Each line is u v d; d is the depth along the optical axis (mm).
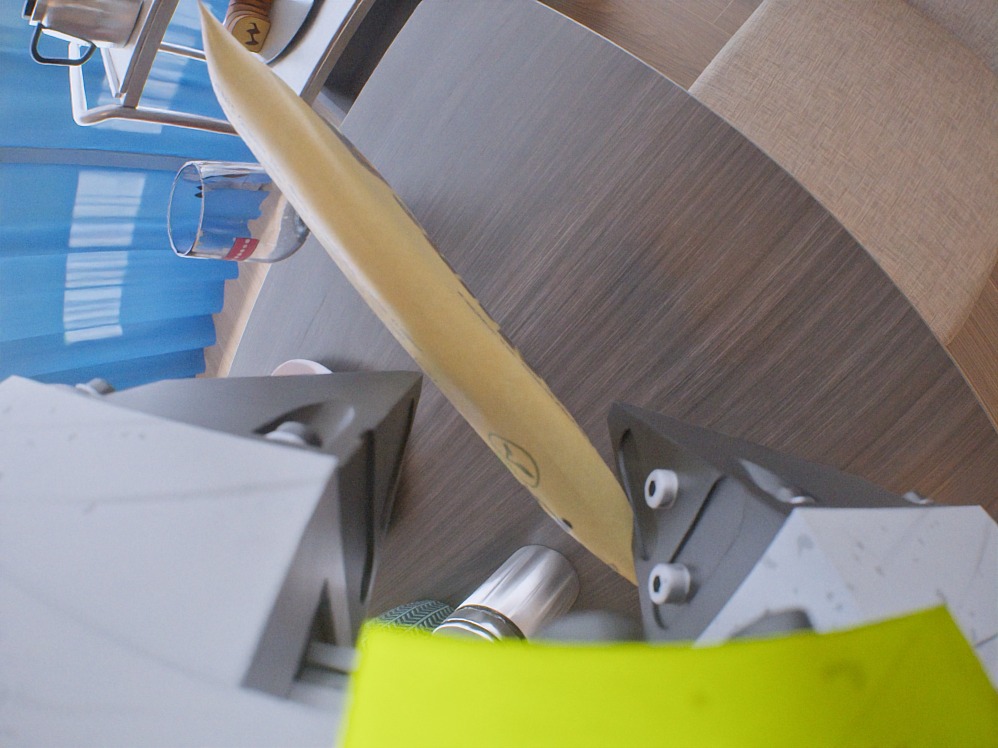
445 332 72
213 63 66
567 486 77
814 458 235
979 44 246
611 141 269
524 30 282
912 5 291
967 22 238
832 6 350
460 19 305
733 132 231
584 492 77
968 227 325
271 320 472
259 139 70
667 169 255
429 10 317
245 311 1794
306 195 70
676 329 269
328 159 69
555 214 297
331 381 73
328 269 413
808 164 417
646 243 270
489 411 76
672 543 62
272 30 758
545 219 301
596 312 294
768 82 419
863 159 380
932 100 315
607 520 77
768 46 408
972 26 235
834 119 388
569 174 287
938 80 303
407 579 426
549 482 77
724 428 262
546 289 309
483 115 310
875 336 208
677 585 56
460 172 327
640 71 250
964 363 640
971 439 178
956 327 358
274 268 457
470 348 73
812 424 234
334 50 692
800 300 229
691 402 271
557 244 299
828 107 388
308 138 68
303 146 68
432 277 73
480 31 299
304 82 713
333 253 78
